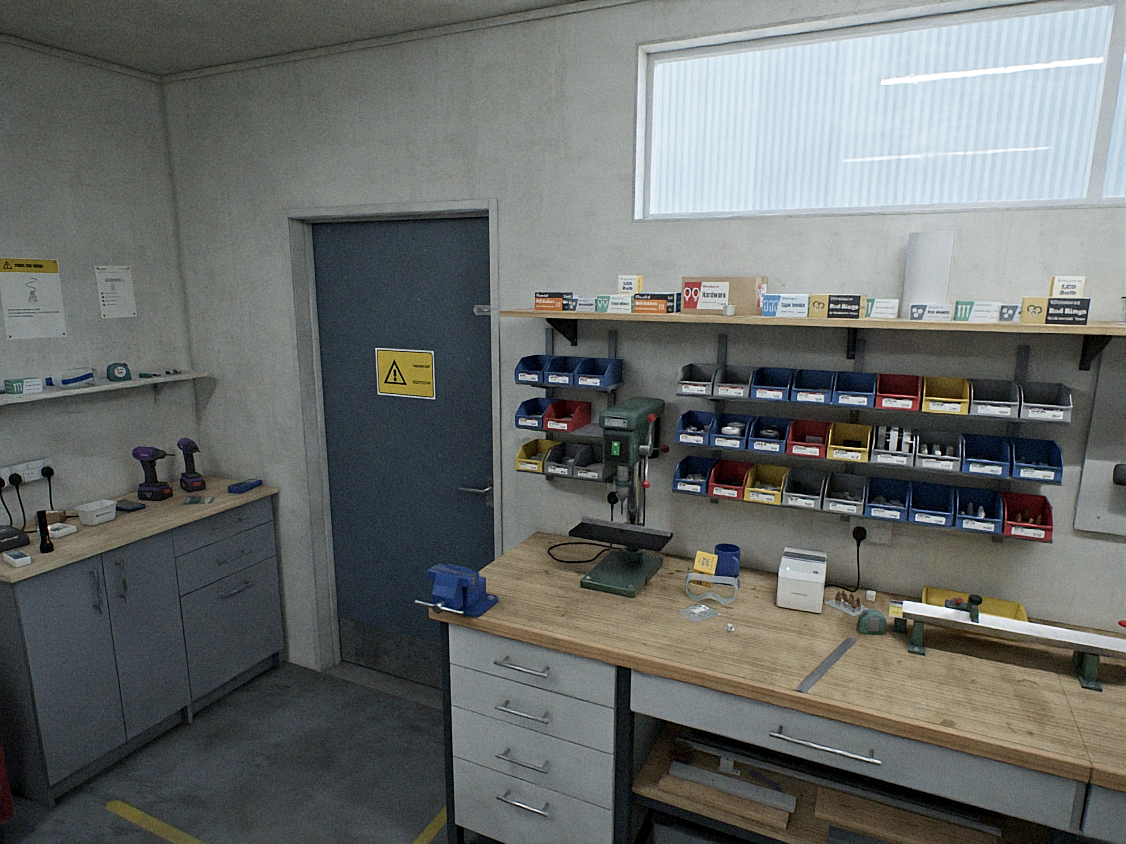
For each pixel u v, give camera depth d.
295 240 2.982
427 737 2.906
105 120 2.918
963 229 1.924
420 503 3.068
